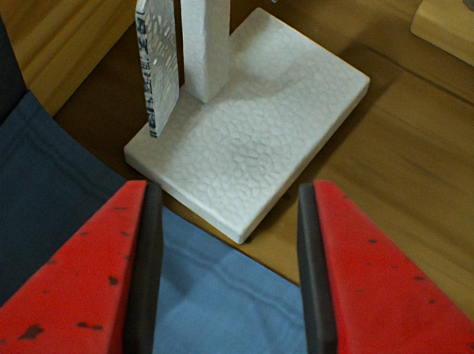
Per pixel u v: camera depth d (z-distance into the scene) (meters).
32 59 0.232
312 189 0.115
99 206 0.247
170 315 0.239
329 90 0.262
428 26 0.271
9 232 0.238
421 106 0.270
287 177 0.250
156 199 0.113
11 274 0.236
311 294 0.098
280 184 0.249
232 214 0.245
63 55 0.247
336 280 0.092
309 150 0.254
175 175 0.249
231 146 0.254
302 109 0.259
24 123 0.236
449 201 0.256
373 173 0.260
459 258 0.249
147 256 0.102
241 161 0.252
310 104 0.260
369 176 0.259
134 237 0.103
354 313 0.085
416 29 0.276
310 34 0.281
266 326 0.238
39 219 0.241
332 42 0.280
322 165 0.261
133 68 0.274
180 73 0.274
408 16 0.285
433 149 0.264
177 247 0.247
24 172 0.240
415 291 0.089
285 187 0.253
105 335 0.082
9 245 0.238
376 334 0.082
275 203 0.254
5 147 0.233
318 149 0.261
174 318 0.238
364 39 0.280
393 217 0.254
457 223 0.253
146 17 0.182
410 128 0.267
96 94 0.270
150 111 0.216
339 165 0.261
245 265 0.245
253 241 0.250
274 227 0.252
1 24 0.205
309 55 0.267
